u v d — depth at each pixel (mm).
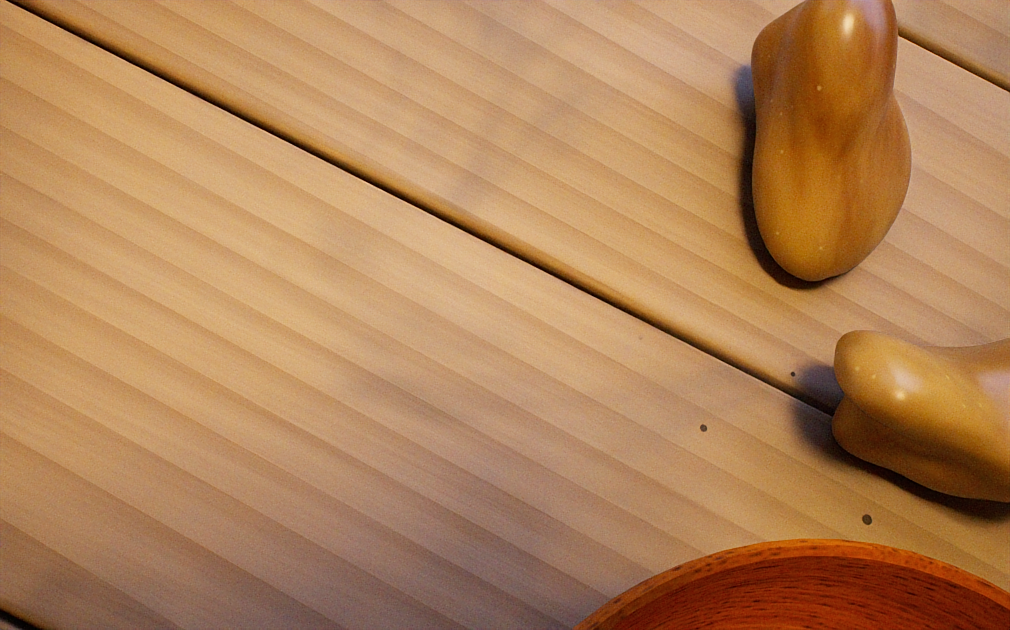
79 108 200
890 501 203
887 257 224
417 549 182
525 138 217
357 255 200
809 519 199
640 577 188
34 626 168
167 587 172
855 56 192
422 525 184
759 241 219
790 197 203
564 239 210
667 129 225
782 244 207
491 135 216
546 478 191
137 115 201
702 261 215
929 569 142
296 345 191
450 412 192
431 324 198
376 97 214
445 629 178
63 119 198
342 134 209
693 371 204
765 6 243
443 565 182
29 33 203
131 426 180
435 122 214
